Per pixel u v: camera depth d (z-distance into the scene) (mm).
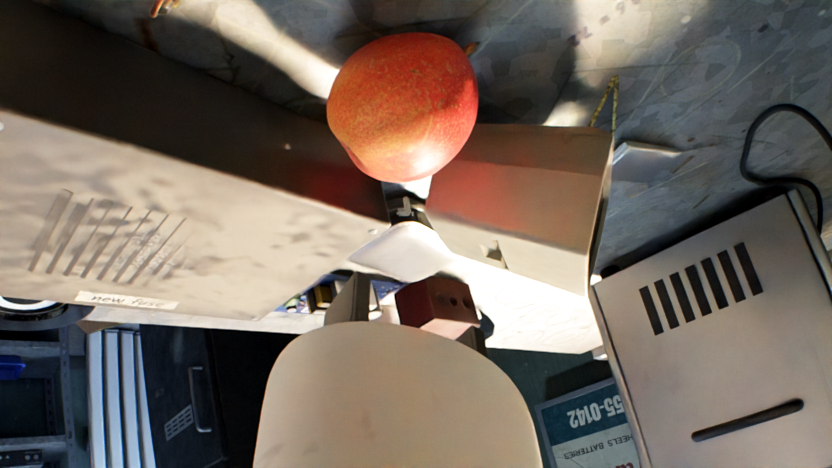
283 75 257
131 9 193
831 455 499
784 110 376
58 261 241
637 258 675
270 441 103
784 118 415
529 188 302
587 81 323
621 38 291
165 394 1792
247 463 1557
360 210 295
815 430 509
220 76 244
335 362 111
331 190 281
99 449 2072
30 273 243
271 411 109
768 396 540
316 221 281
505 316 773
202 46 223
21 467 1807
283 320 571
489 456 111
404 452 100
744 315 556
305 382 108
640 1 265
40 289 259
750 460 550
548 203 299
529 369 2298
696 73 336
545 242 302
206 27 214
